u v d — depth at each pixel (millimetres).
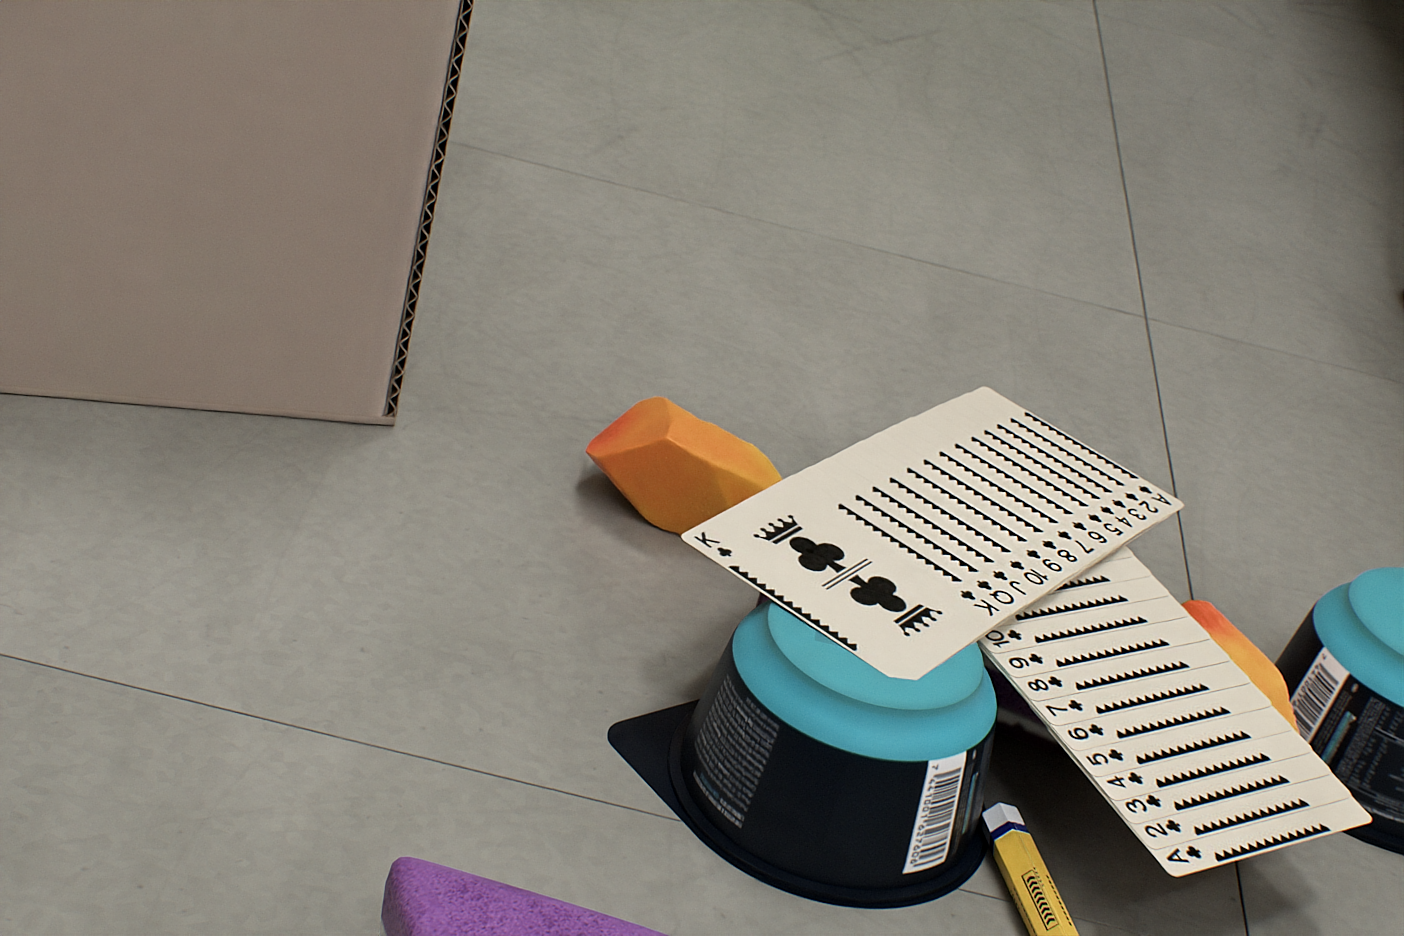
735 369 955
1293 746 727
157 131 772
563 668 751
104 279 797
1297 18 1582
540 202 1050
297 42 766
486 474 841
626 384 923
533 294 971
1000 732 769
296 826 657
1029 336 1048
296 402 840
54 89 757
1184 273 1152
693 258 1037
